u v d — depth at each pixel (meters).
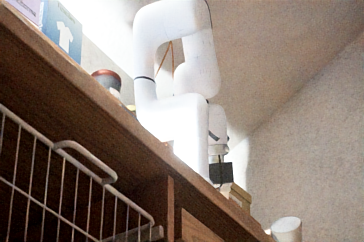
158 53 2.484
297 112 2.781
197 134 1.806
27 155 1.424
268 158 2.789
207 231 1.540
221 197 1.595
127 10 2.338
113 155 1.425
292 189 2.689
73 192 1.532
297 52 2.688
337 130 2.661
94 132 1.365
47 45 1.216
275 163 2.764
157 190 1.480
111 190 1.328
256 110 2.803
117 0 2.303
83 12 2.289
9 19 1.151
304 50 2.694
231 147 2.884
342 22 2.670
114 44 2.402
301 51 2.692
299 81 2.783
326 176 2.628
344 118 2.660
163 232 1.438
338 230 2.536
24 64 1.213
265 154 2.802
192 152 1.786
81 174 1.478
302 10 2.573
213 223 1.638
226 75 2.644
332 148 2.650
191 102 1.837
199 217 1.616
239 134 2.854
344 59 2.738
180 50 2.506
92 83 1.297
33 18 1.961
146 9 1.932
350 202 2.544
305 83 2.801
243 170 2.835
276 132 2.805
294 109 2.792
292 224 2.175
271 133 2.816
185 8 1.891
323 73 2.770
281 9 2.540
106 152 1.416
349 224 2.520
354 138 2.613
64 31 2.078
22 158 1.432
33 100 1.289
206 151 1.809
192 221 1.499
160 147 1.436
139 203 1.495
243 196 2.600
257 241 1.706
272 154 2.784
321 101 2.737
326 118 2.702
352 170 2.578
